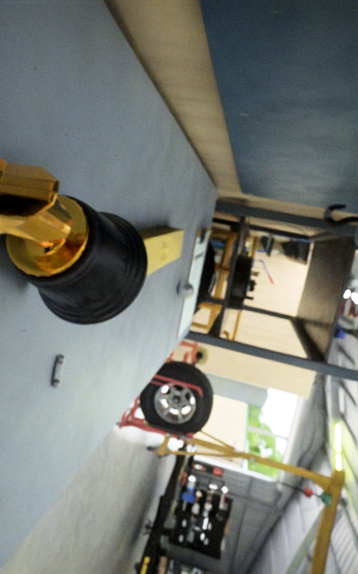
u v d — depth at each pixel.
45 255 0.225
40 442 0.377
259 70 0.382
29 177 0.169
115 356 0.558
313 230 2.445
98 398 0.524
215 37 0.338
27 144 0.257
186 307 1.139
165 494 7.504
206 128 0.668
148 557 6.035
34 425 0.356
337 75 0.363
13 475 0.339
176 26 0.361
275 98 0.443
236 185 1.232
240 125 0.567
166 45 0.400
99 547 4.766
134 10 0.351
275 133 0.572
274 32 0.314
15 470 0.340
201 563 14.550
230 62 0.377
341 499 10.379
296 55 0.341
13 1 0.225
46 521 2.873
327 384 12.306
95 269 0.236
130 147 0.438
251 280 1.802
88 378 0.468
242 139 0.639
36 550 2.827
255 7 0.289
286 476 12.988
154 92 0.476
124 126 0.408
